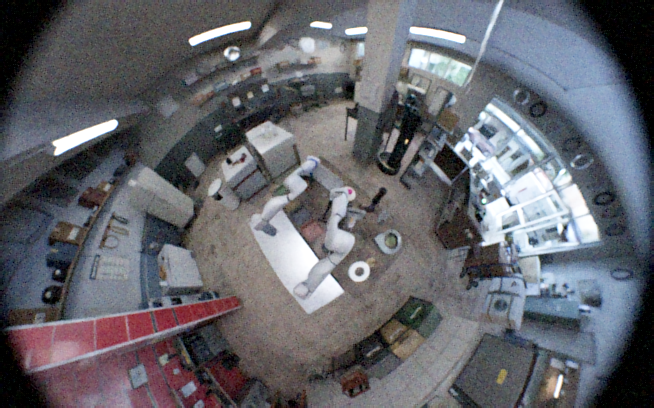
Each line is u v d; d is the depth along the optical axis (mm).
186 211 1777
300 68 2229
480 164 1293
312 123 3173
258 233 1103
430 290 1281
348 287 834
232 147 3168
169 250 1089
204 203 2339
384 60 491
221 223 2069
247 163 1455
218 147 2958
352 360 886
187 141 1863
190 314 521
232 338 1089
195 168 2629
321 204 1118
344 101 4125
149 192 769
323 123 3135
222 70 1062
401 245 918
